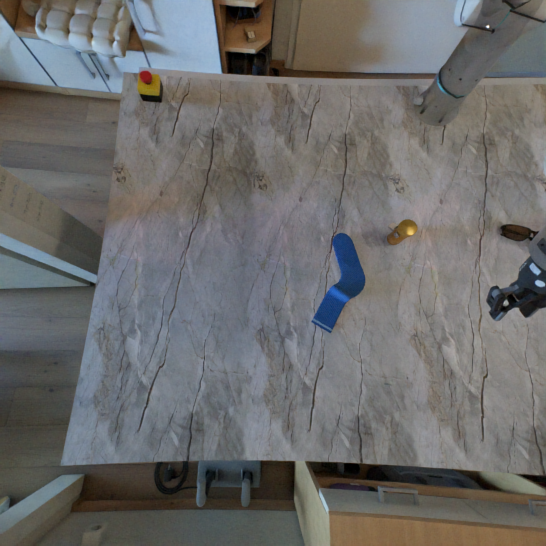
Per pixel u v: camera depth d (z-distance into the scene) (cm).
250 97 126.9
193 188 116.9
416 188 120.0
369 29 203.8
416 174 121.4
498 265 113.9
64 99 218.1
